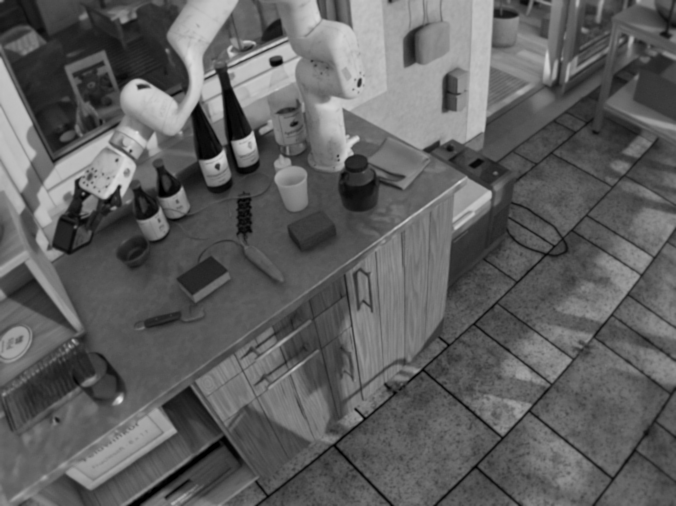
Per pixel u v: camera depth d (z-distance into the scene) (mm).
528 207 2421
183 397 1407
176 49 928
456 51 1952
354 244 1200
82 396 995
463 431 1726
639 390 1715
